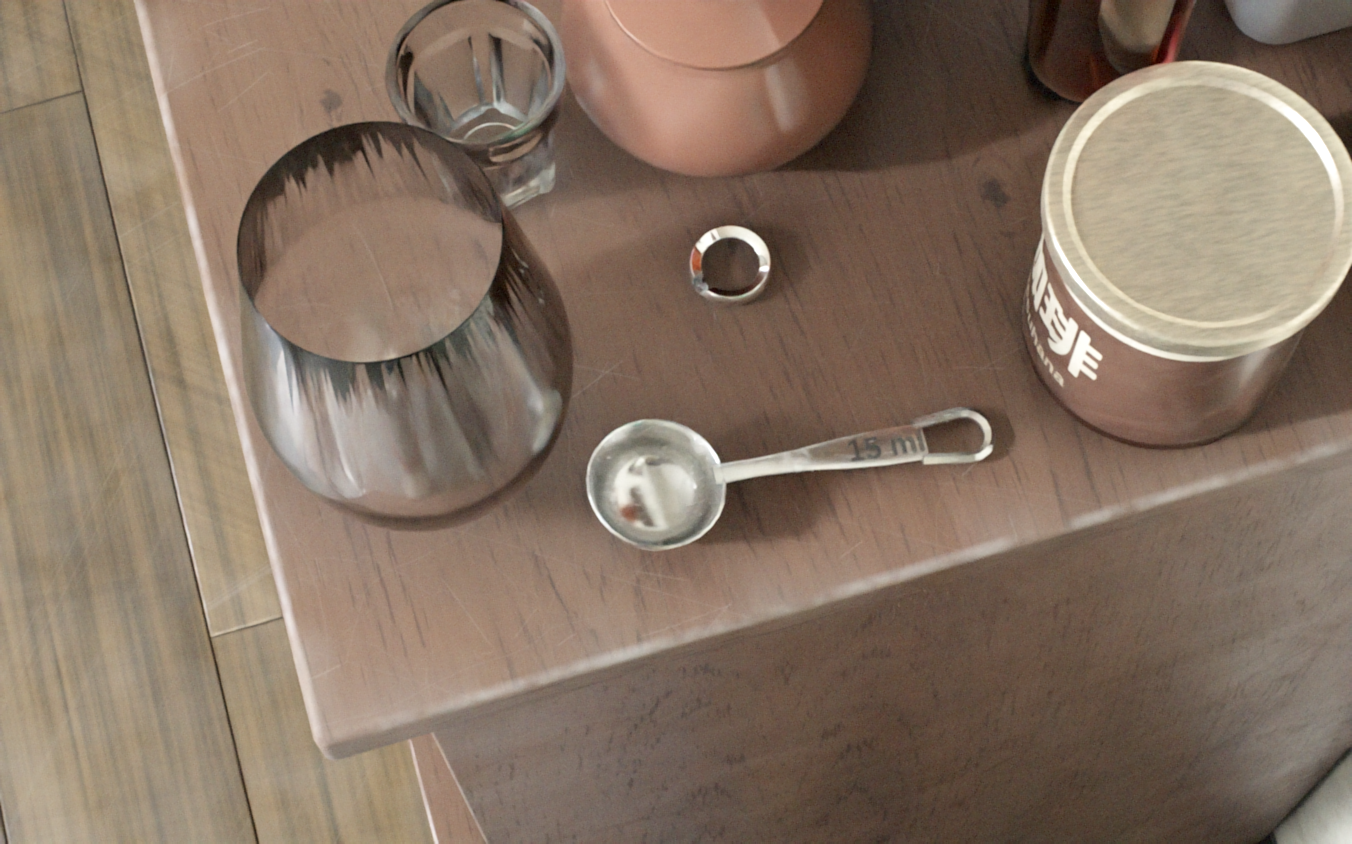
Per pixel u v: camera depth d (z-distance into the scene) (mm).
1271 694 1072
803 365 737
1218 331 645
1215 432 716
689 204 758
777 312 744
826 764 943
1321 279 650
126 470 1642
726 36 702
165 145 1731
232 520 1627
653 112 718
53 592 1612
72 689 1588
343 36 783
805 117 722
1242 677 1021
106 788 1563
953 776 1034
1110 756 1094
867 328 741
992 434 724
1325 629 982
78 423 1655
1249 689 1048
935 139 764
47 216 1713
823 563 715
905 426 722
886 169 761
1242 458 723
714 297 741
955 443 727
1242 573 858
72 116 1741
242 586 1610
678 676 769
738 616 710
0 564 1620
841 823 1056
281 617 1603
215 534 1624
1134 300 651
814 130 728
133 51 1759
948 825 1133
